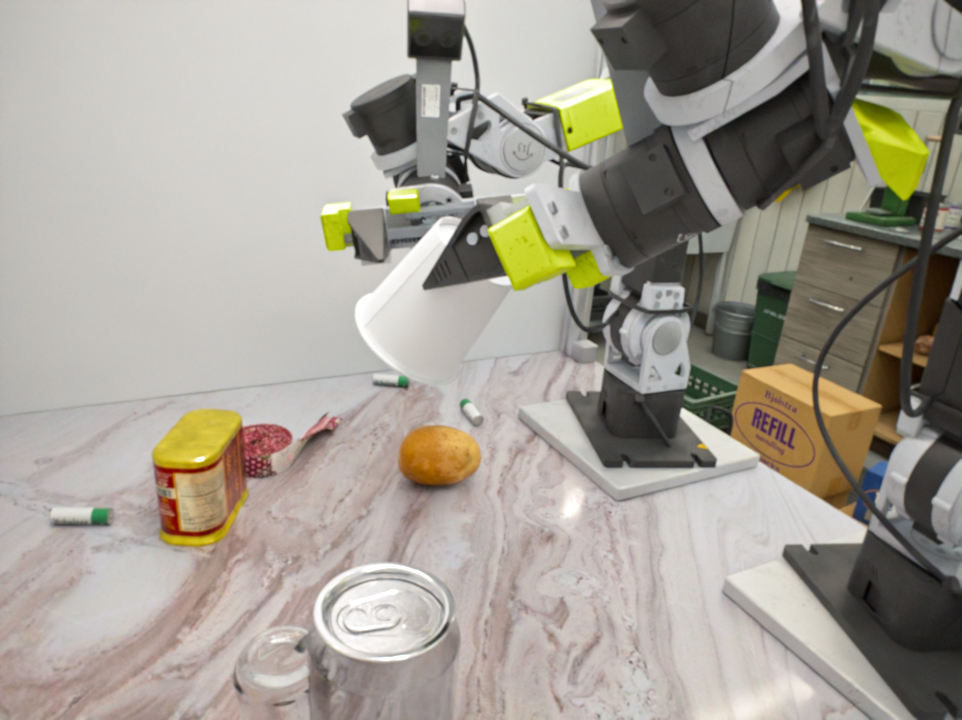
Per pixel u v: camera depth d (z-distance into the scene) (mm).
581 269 330
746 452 788
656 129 319
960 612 487
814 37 252
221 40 732
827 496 1997
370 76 815
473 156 630
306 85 787
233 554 581
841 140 282
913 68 294
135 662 468
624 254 334
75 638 483
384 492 686
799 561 589
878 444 2878
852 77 252
